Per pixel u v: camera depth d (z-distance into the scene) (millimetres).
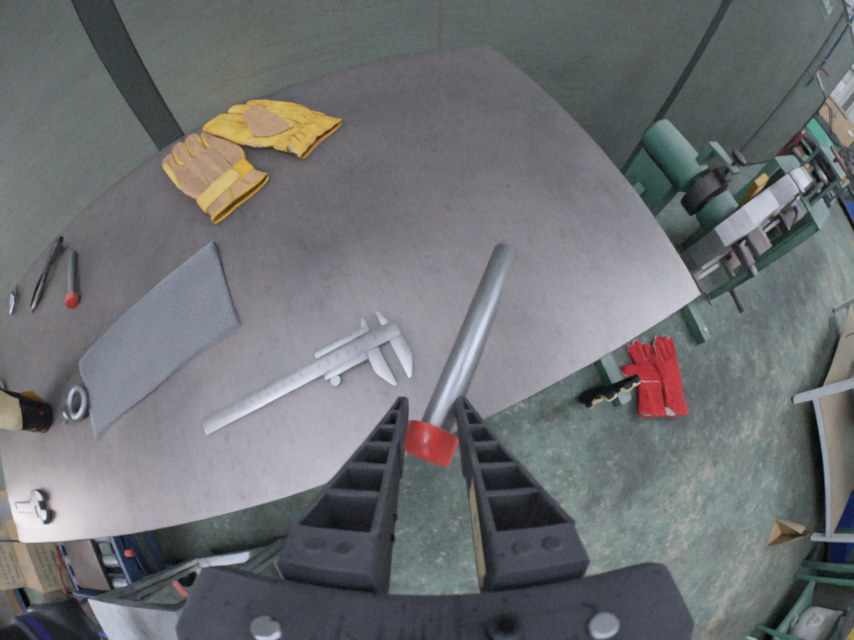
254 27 309
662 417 1137
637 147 1091
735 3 327
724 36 487
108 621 232
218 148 373
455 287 336
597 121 871
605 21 482
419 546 970
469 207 368
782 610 661
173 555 845
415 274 338
